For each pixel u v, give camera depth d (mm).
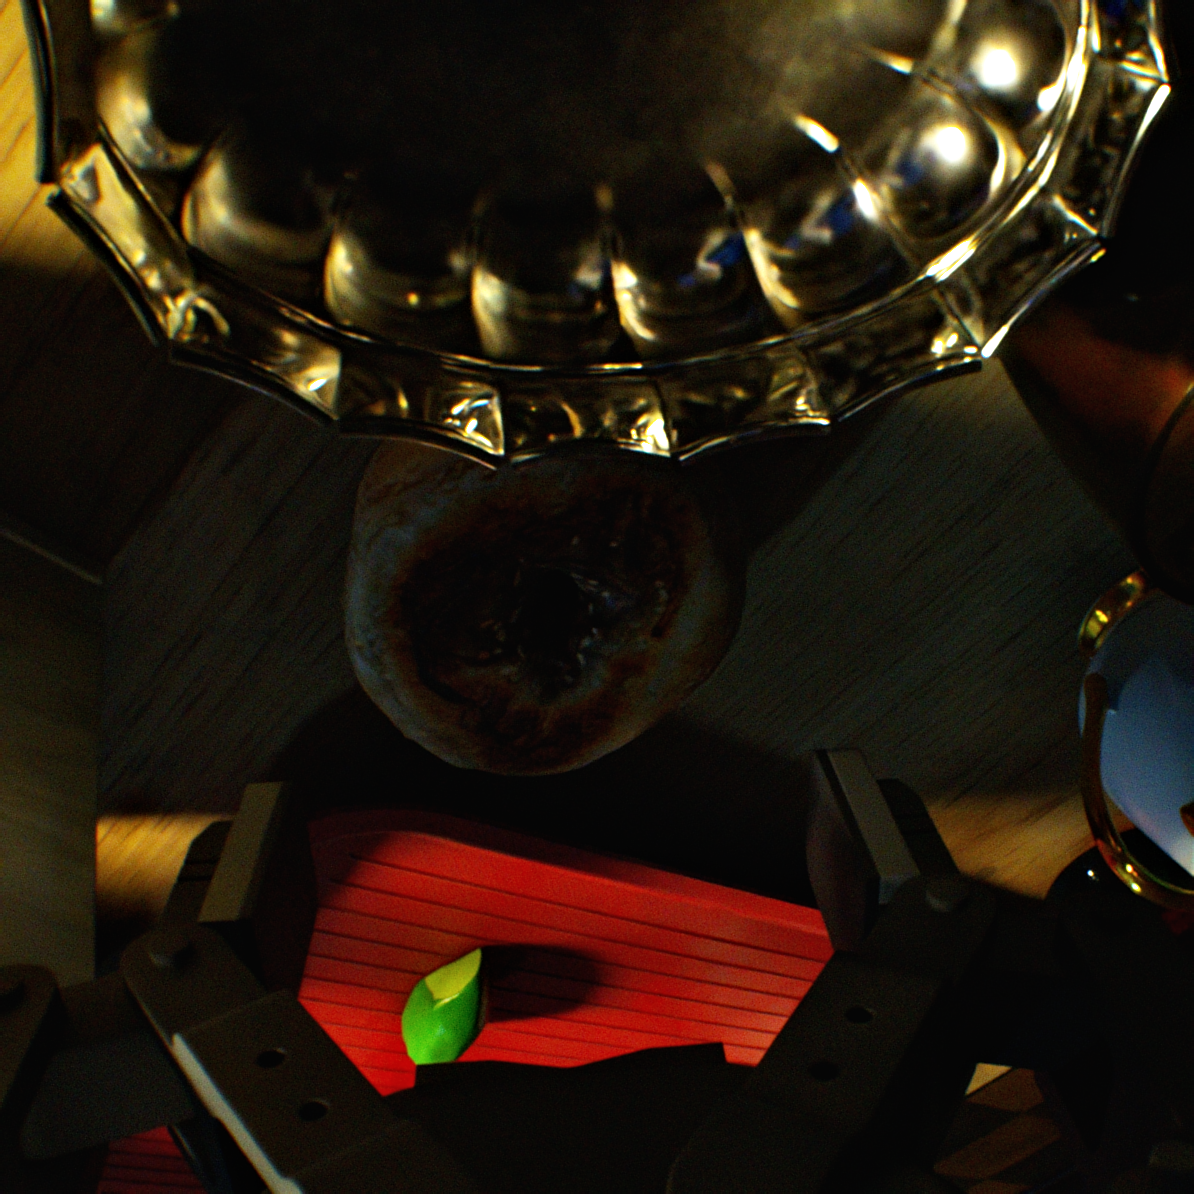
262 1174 111
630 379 205
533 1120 121
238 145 190
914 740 395
